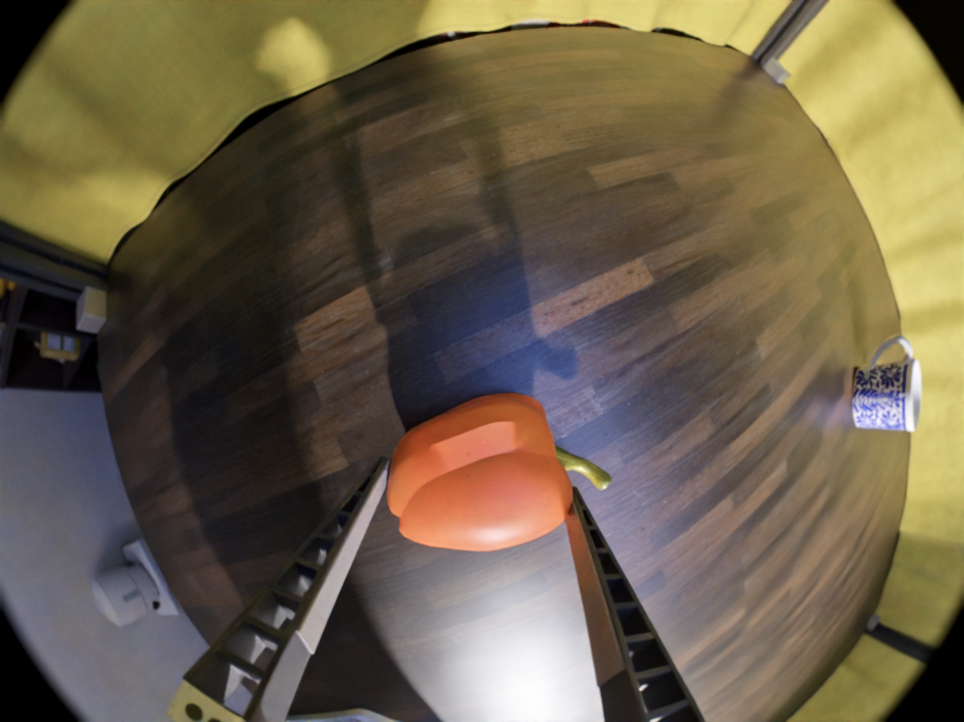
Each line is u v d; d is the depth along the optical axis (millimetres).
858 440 190
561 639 170
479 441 119
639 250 198
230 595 163
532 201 199
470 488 110
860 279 212
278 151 200
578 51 221
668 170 207
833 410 192
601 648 61
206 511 171
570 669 166
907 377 108
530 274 193
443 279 192
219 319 186
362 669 161
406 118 204
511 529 108
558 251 196
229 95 167
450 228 195
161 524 165
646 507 181
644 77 220
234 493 174
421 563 175
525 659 167
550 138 205
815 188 221
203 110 155
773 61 221
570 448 184
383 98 207
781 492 183
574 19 222
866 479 185
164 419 176
